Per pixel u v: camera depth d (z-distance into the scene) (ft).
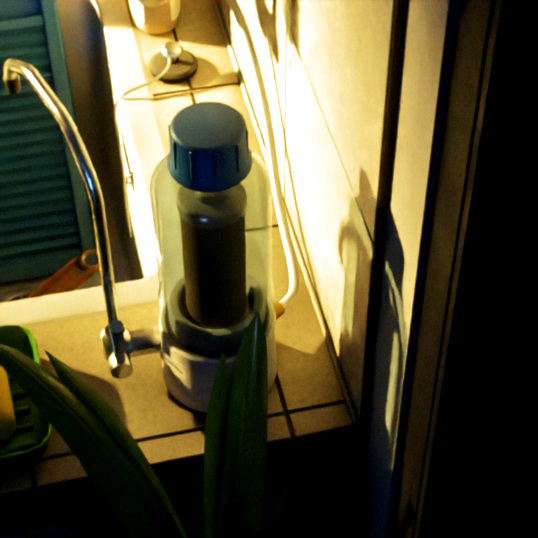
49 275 4.741
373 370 3.185
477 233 2.391
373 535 3.533
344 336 3.334
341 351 3.406
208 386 3.278
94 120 4.946
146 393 3.413
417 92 2.416
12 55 4.524
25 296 4.708
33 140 4.611
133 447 2.581
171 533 2.640
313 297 3.619
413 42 2.387
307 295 3.639
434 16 2.239
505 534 3.052
